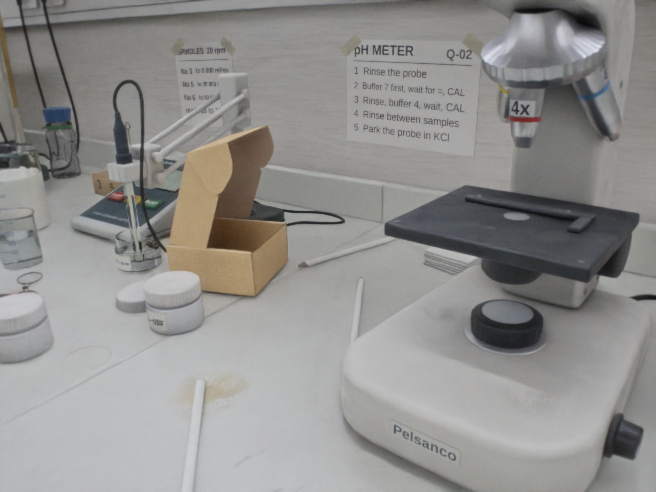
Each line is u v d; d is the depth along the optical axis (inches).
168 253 25.23
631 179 26.42
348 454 15.67
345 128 35.11
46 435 16.61
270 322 22.87
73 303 24.86
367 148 34.61
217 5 35.81
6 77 40.29
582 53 13.69
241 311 23.81
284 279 26.73
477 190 18.51
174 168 28.03
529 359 15.93
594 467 13.49
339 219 34.78
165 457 15.69
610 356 15.93
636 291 24.55
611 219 15.52
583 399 14.14
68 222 35.64
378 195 33.37
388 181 34.45
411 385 14.95
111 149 47.95
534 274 15.75
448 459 13.84
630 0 15.84
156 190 34.23
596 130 15.98
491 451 12.97
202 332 22.23
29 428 16.92
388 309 23.66
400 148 33.27
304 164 37.91
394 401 14.55
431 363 15.90
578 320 17.92
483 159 30.48
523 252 13.45
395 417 14.60
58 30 49.97
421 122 31.90
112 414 17.52
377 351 16.57
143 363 20.23
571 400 14.12
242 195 27.90
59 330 22.60
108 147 48.12
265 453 15.78
